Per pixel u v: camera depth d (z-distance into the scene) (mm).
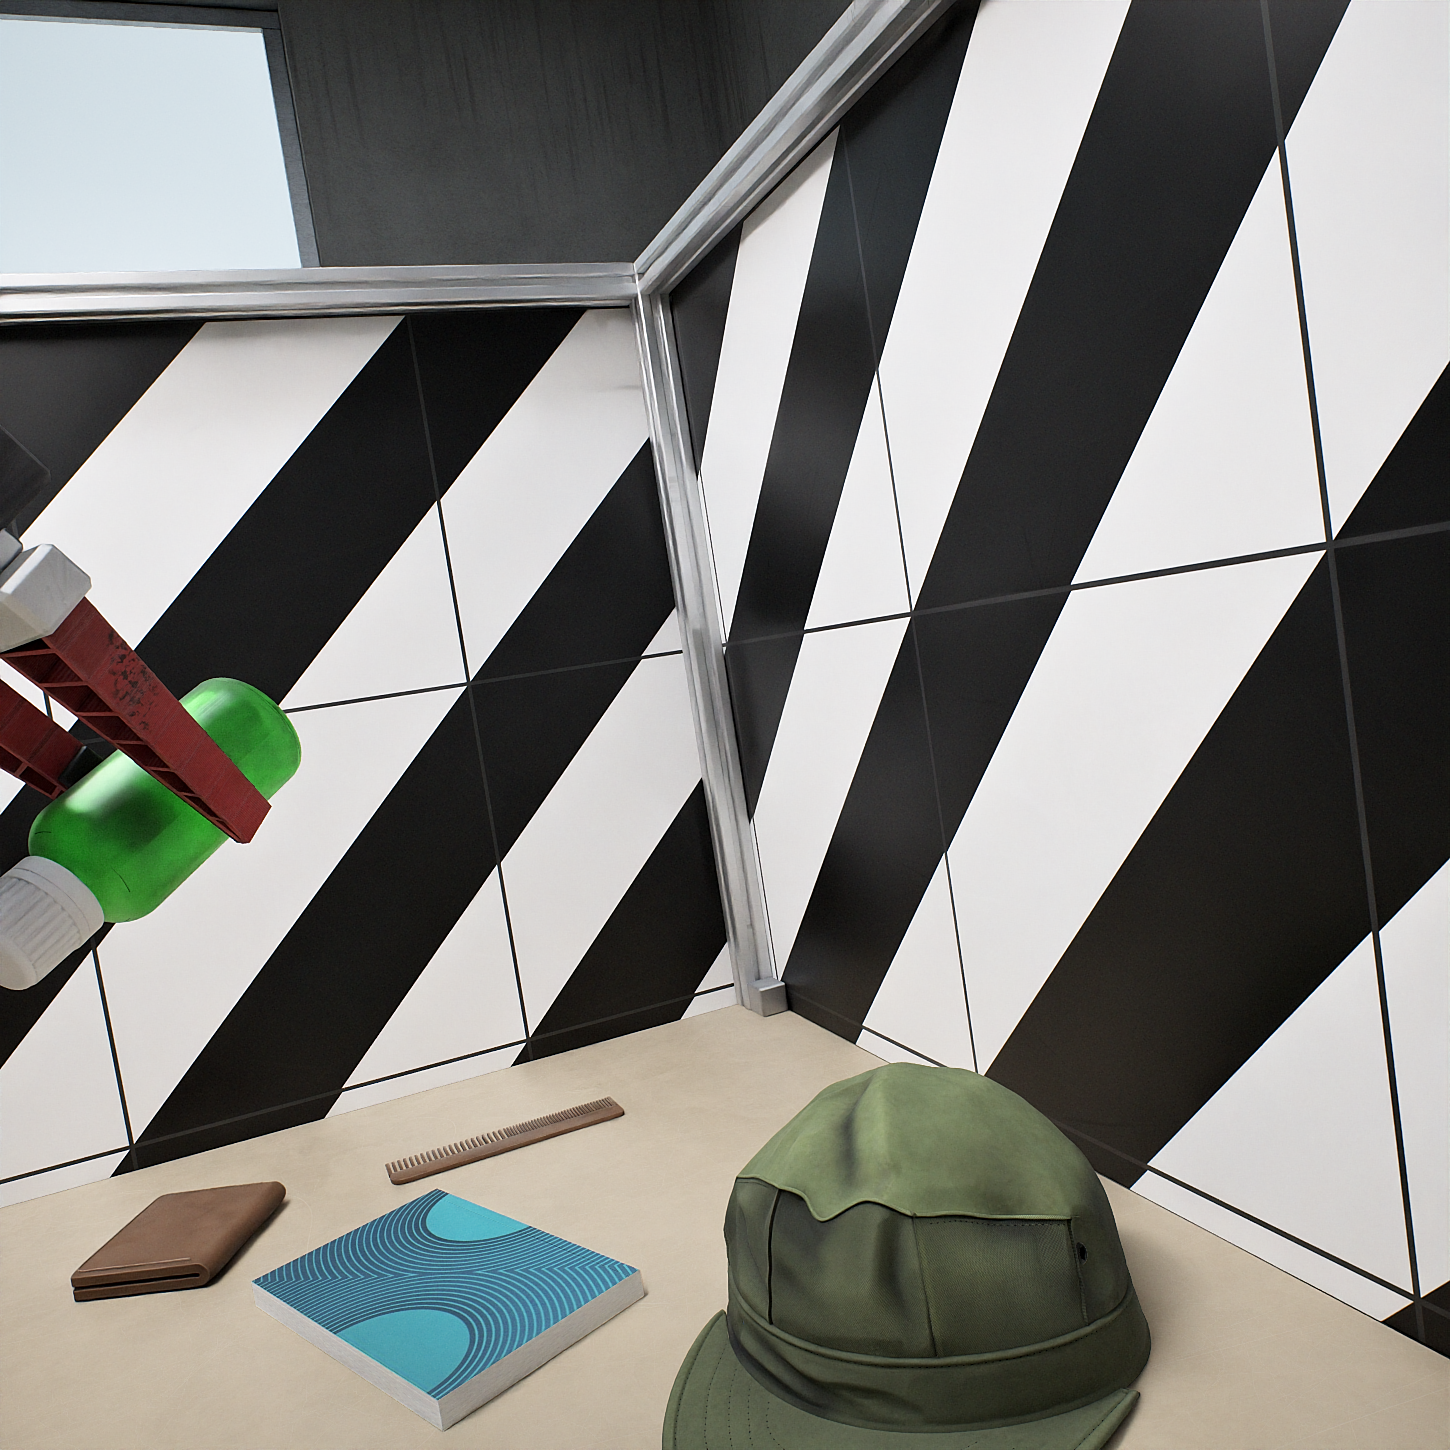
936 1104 531
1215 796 553
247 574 954
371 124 2272
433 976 1011
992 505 674
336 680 980
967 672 725
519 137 2384
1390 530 448
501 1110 934
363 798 989
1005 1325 477
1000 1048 761
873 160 727
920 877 819
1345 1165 518
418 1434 538
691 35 2530
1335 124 441
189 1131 938
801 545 903
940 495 720
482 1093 980
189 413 937
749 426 953
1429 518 433
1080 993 673
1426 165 412
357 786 987
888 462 769
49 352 899
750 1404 507
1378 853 476
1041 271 604
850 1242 490
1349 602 470
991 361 653
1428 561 436
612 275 1043
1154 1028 620
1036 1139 532
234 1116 950
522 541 1040
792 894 1029
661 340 1066
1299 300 468
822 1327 489
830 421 830
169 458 932
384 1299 634
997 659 694
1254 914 543
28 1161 895
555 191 2414
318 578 975
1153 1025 620
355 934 986
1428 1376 475
